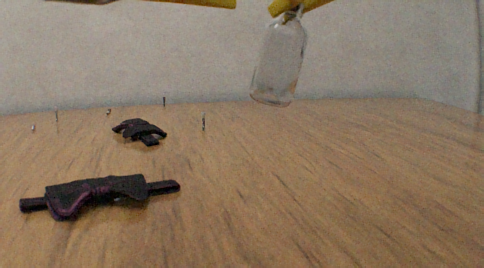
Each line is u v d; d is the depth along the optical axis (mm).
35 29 887
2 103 907
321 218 349
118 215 349
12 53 882
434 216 339
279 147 589
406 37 1179
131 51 978
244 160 524
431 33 1203
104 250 284
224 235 318
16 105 923
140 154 548
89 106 984
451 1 1197
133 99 1012
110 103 998
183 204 379
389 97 1216
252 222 342
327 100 1078
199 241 307
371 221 339
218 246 300
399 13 1151
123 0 937
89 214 347
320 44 1109
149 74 1007
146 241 303
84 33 931
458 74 1279
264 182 442
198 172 475
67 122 776
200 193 408
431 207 361
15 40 875
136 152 558
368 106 989
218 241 308
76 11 909
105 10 931
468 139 644
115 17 943
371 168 489
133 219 342
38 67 917
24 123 774
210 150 571
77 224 324
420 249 282
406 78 1217
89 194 350
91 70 962
